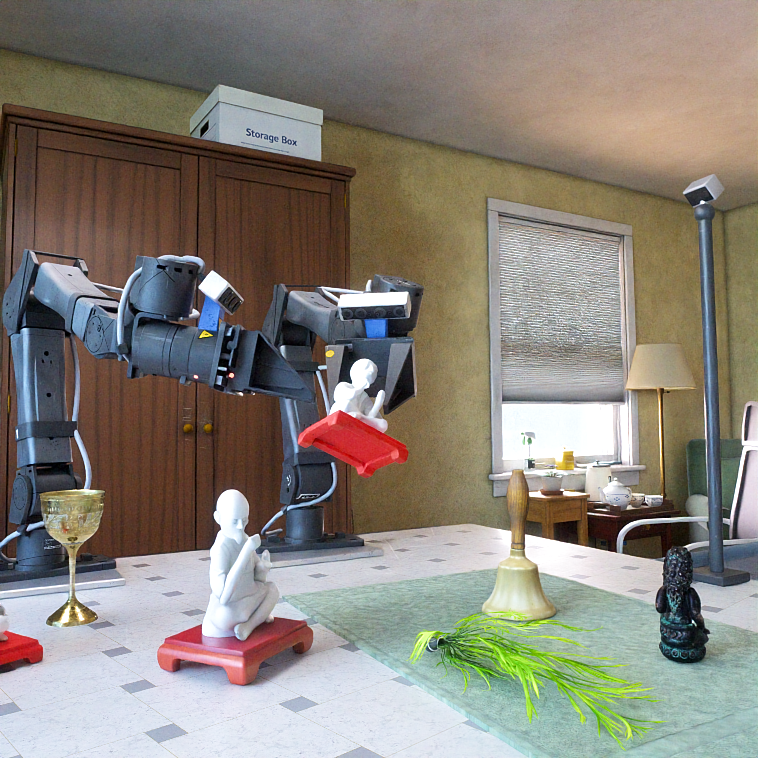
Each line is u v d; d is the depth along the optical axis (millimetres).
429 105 3067
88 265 2083
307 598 858
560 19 2398
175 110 2854
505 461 3717
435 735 490
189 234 2236
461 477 3475
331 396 820
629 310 4132
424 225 3446
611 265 4137
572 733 481
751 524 2680
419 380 3382
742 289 4560
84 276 974
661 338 4291
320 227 2479
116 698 558
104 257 2107
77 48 2549
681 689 555
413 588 905
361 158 3286
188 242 2233
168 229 2209
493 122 3249
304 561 1077
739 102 3037
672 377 3765
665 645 624
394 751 467
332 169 2487
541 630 719
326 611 799
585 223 3985
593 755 448
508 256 3732
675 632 614
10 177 1983
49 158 2043
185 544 2177
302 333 1238
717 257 4623
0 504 1927
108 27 2415
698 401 4439
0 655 615
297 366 1207
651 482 4175
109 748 472
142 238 2167
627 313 4126
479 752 464
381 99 3005
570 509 3369
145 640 708
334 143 3218
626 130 3344
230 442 2273
